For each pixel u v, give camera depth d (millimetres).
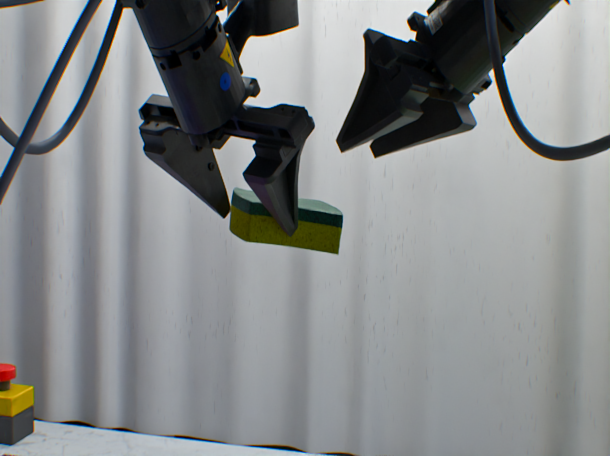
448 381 1502
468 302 1494
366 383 1520
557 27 1433
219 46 849
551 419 1467
